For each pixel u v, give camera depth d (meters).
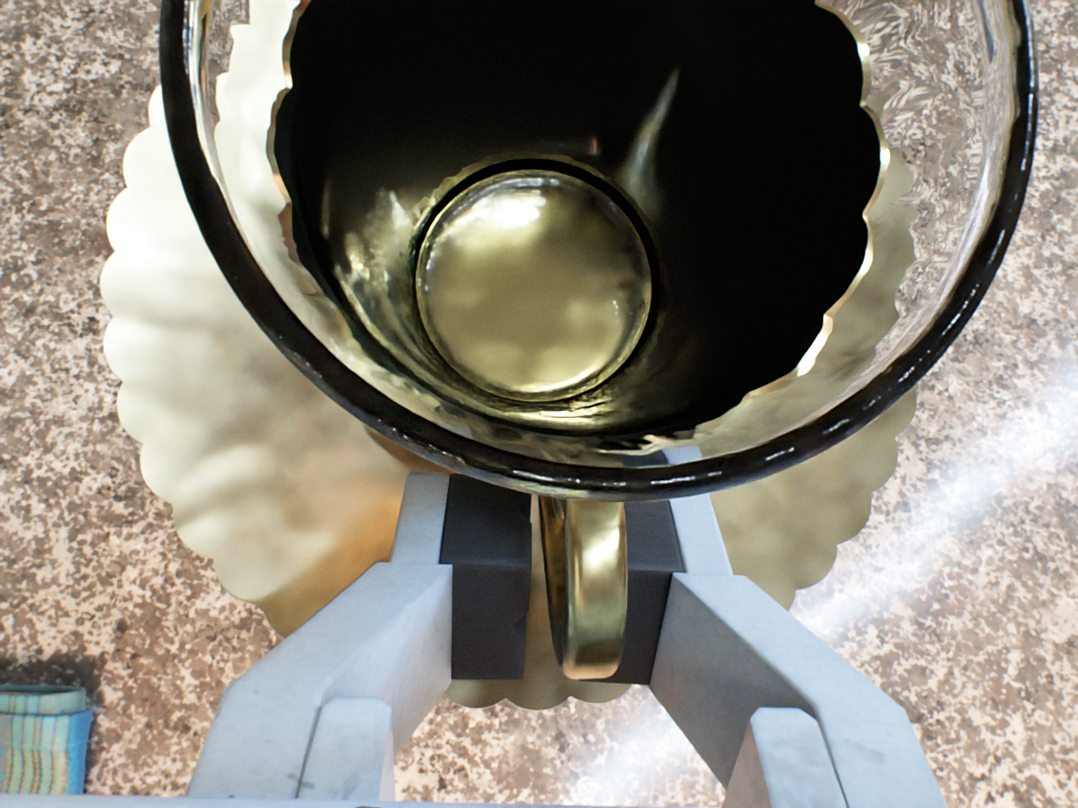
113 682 0.358
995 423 0.408
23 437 0.385
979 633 0.380
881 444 0.129
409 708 0.084
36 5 0.450
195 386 0.122
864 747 0.067
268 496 0.122
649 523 0.090
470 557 0.084
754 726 0.067
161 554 0.373
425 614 0.081
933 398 0.410
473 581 0.084
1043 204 0.443
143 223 0.121
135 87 0.439
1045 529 0.394
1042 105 0.461
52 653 0.360
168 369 0.121
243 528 0.120
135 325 0.119
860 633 0.377
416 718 0.086
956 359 0.417
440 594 0.082
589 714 0.363
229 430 0.123
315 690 0.067
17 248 0.411
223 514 0.119
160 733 0.353
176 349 0.122
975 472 0.401
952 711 0.370
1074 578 0.389
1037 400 0.412
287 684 0.068
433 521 0.088
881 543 0.389
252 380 0.125
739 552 0.128
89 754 0.350
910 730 0.068
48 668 0.358
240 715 0.065
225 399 0.123
